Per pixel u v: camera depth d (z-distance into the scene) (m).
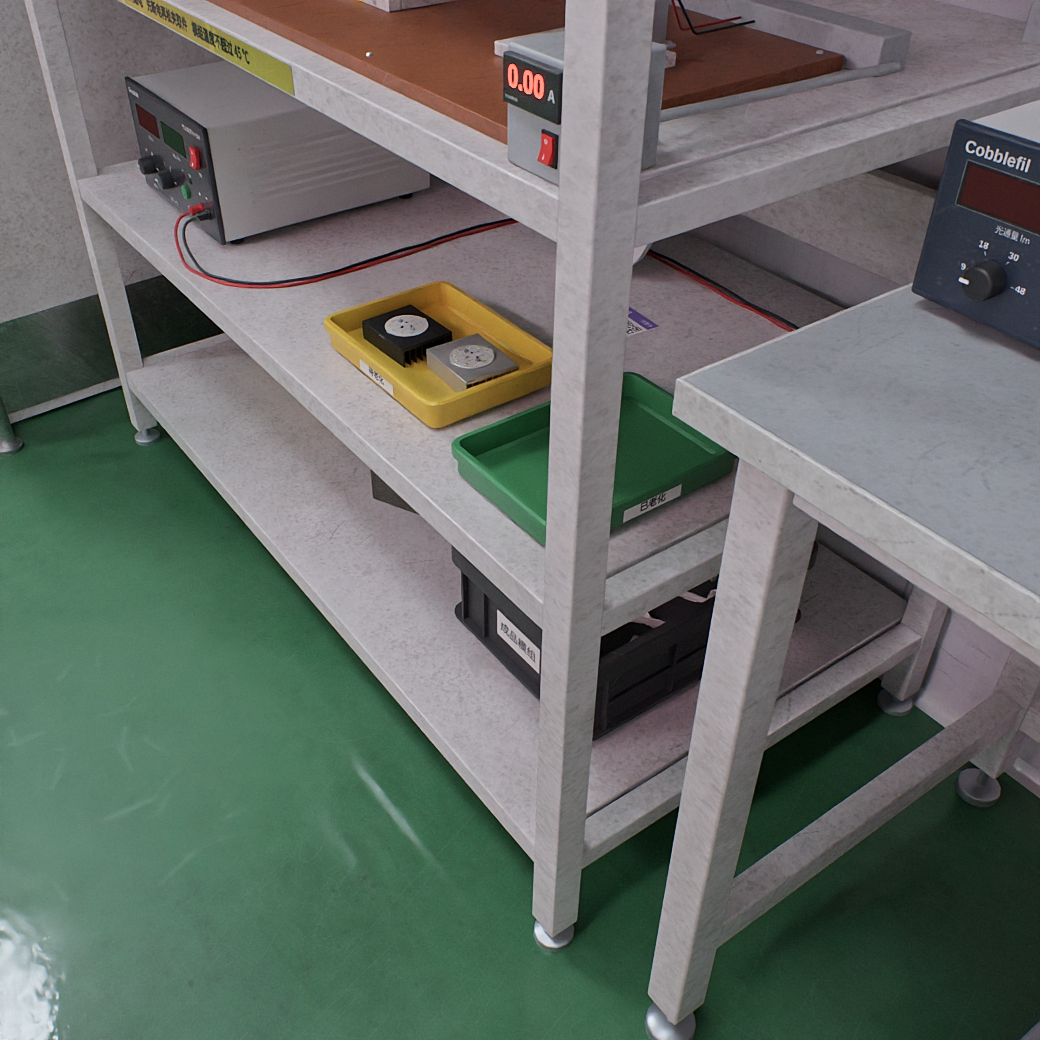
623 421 1.062
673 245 1.400
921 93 0.813
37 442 1.901
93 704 1.424
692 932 0.930
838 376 0.627
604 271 0.661
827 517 0.616
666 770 1.152
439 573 1.398
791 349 0.651
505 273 1.339
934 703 1.407
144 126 1.455
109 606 1.571
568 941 1.151
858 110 0.781
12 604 1.576
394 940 1.161
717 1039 1.077
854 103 0.794
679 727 1.196
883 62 0.836
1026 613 0.485
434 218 1.471
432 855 1.243
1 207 1.735
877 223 1.126
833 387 0.617
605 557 0.822
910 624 1.319
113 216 1.498
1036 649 0.489
